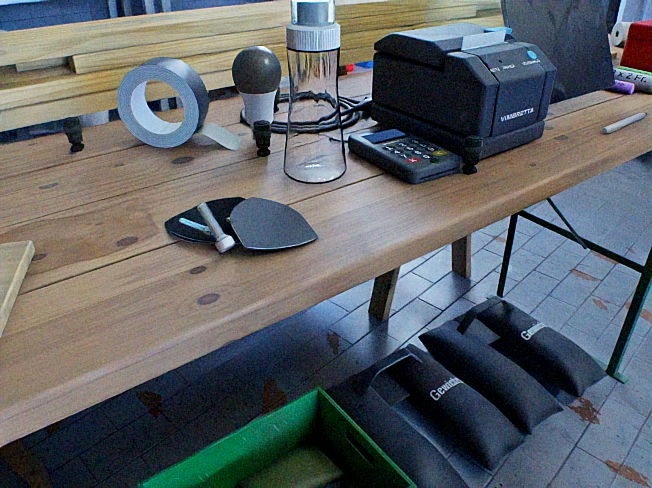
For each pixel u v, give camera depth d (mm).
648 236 1978
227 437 1010
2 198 550
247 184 576
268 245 452
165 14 904
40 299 403
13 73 784
